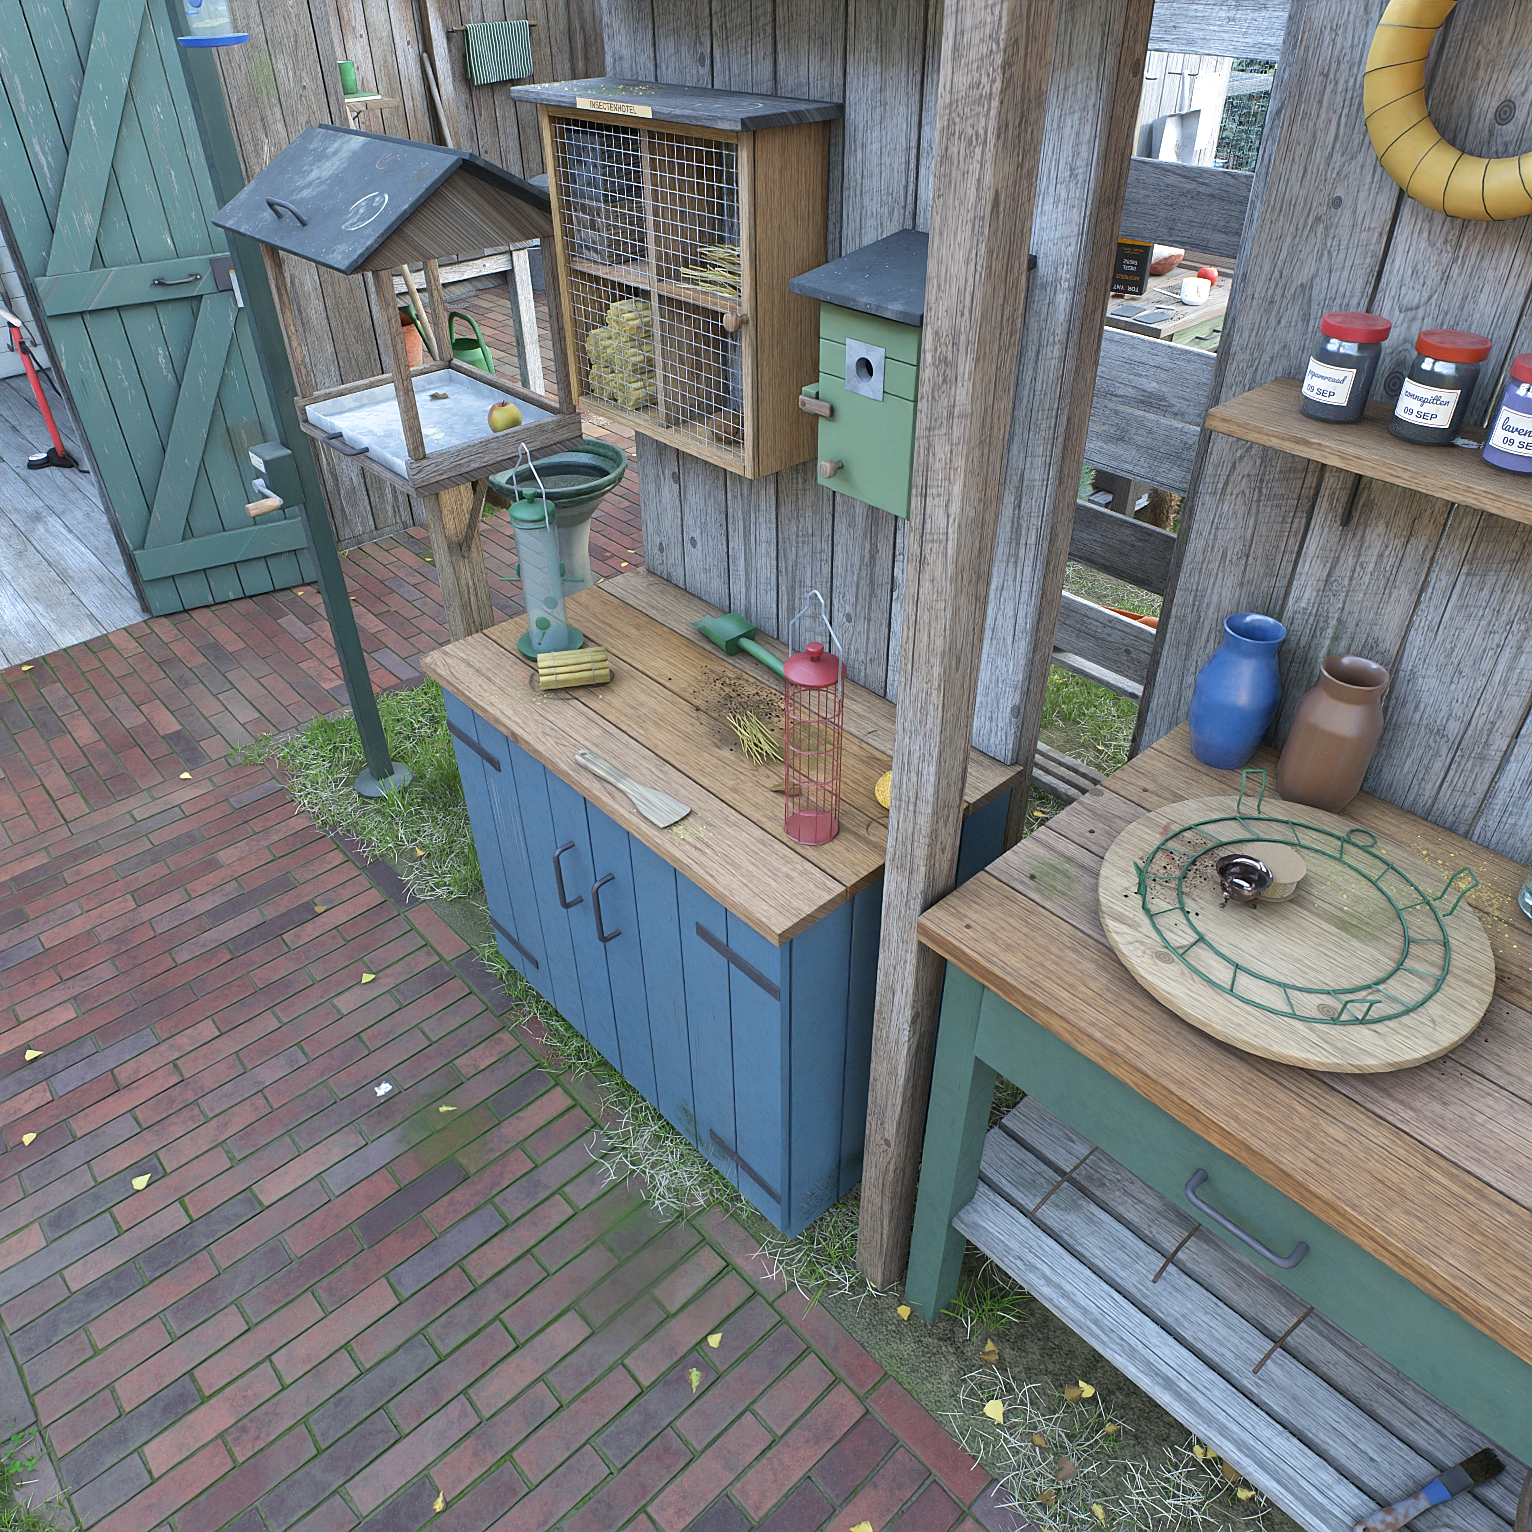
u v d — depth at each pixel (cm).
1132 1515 155.1
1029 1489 158.3
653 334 173.5
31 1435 164.0
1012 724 159.4
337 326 366.0
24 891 261.8
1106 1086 119.4
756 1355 175.0
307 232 165.7
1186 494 210.8
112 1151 205.4
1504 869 132.9
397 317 165.7
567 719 174.7
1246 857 123.1
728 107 134.1
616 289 177.9
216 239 315.3
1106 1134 122.7
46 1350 176.0
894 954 138.3
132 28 280.0
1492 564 122.7
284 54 320.6
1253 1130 104.9
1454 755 134.8
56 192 292.8
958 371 94.4
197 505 351.4
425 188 157.3
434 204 161.9
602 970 192.6
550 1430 166.2
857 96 134.4
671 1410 168.4
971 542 104.1
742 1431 165.9
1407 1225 96.8
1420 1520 128.4
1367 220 117.7
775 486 176.3
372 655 344.9
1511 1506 129.2
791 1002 150.7
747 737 169.6
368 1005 233.0
